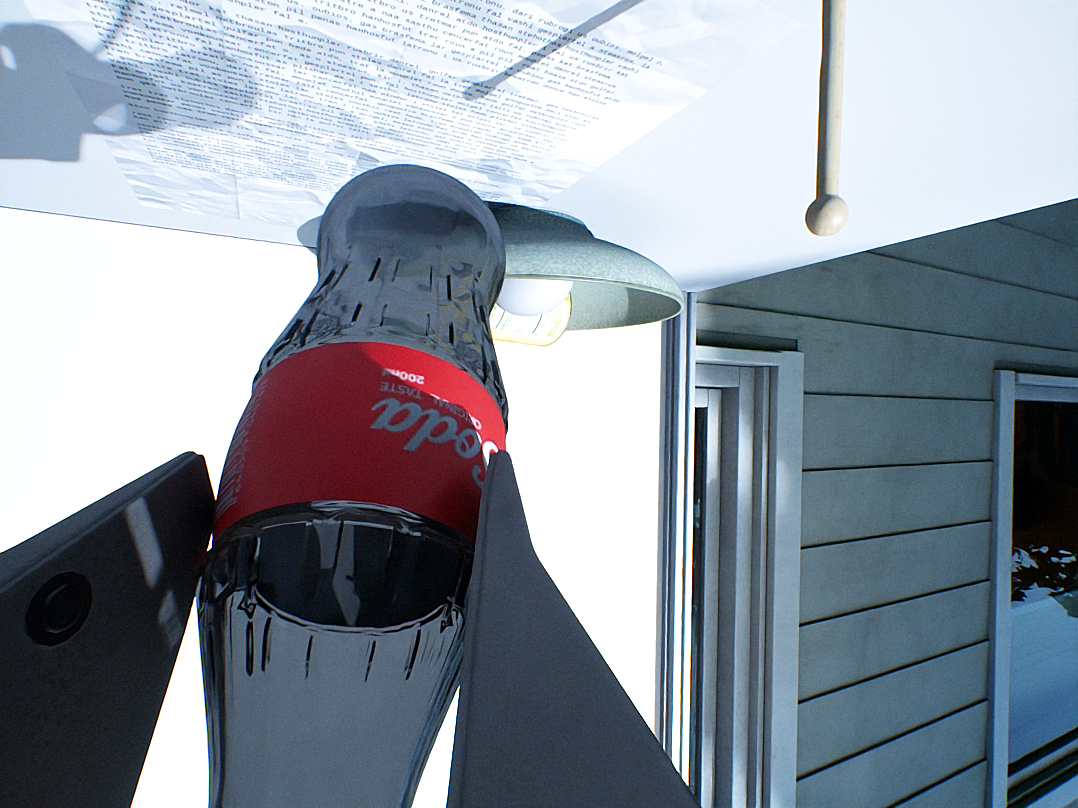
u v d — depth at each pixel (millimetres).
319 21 248
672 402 815
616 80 288
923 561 1299
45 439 511
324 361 96
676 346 802
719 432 1092
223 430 574
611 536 784
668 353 817
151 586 82
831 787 1155
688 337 807
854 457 1184
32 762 64
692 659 1200
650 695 817
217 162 396
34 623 64
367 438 86
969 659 1392
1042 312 1548
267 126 343
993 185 413
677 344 800
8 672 62
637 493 803
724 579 1086
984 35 250
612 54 267
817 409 1122
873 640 1216
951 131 335
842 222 175
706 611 1081
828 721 1149
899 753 1262
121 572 76
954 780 1365
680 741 810
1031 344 1529
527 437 725
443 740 680
